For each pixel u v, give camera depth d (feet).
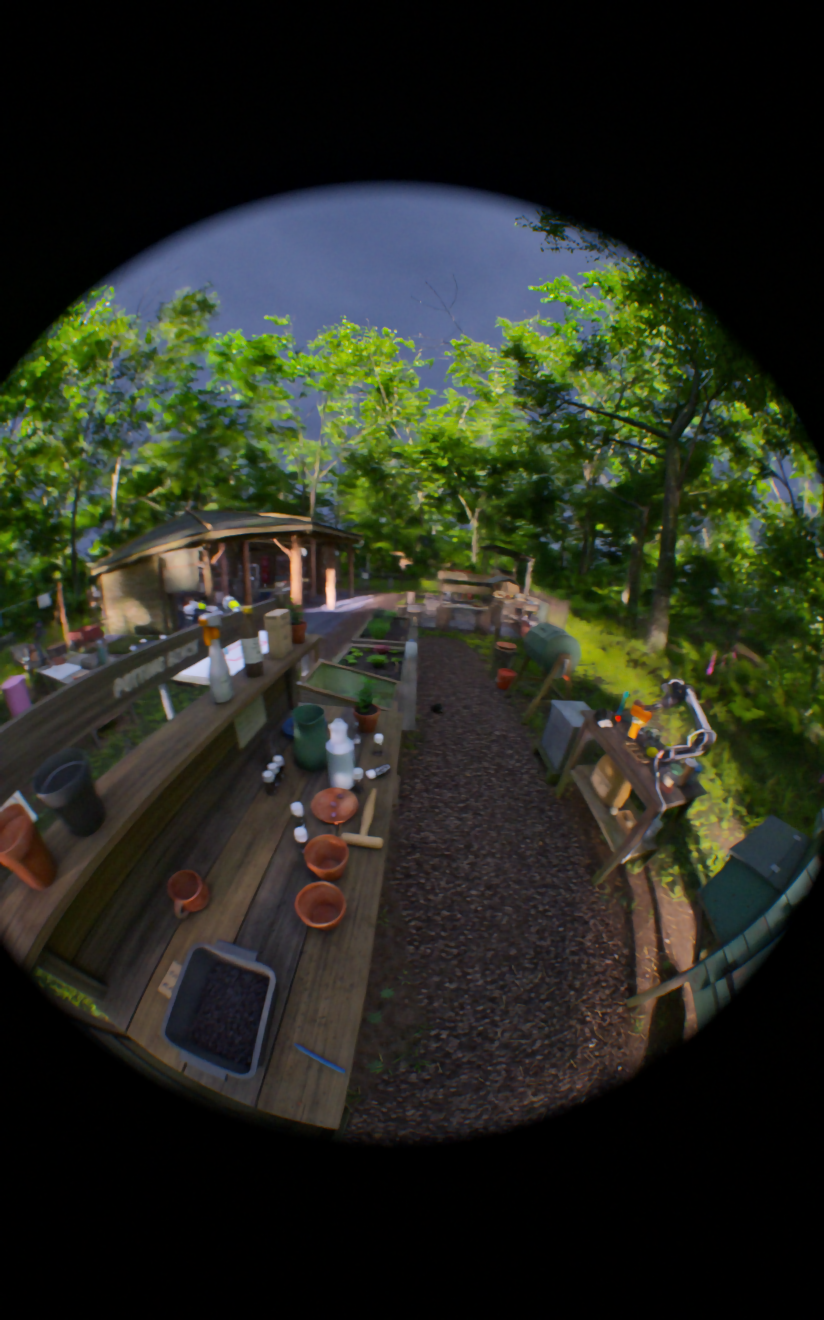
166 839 1.617
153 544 15.201
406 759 7.533
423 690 11.631
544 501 58.568
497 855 4.612
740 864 0.860
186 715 1.867
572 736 5.982
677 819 2.840
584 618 30.489
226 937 1.195
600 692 11.479
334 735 2.645
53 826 0.641
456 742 8.317
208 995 0.693
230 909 1.424
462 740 8.416
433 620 24.881
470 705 10.537
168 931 1.047
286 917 1.479
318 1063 0.443
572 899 3.363
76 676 5.373
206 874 1.653
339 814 2.488
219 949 0.930
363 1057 1.175
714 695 9.502
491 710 10.190
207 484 58.080
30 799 2.848
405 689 7.161
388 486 67.205
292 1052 0.489
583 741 5.348
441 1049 1.281
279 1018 0.720
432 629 21.675
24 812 0.385
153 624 17.875
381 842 2.160
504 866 4.349
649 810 2.819
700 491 14.126
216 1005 0.644
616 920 2.622
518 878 4.046
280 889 1.697
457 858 4.618
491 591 19.105
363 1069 0.969
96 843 0.686
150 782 1.173
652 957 1.538
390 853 4.754
